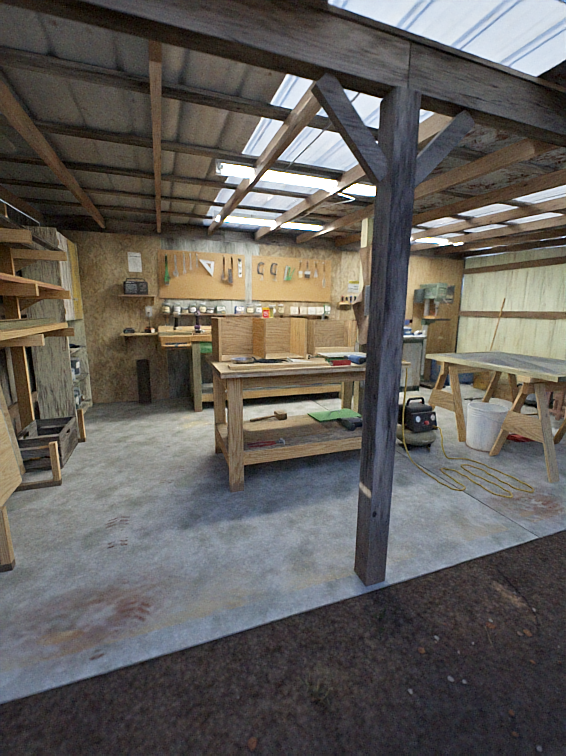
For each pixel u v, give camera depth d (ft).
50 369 10.497
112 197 9.981
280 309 15.157
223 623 4.186
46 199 10.324
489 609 4.432
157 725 3.151
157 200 8.856
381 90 3.699
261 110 5.030
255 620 4.232
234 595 4.602
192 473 8.028
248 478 7.822
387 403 4.307
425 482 7.722
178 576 4.919
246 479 7.774
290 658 3.789
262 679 3.568
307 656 3.814
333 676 3.603
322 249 15.666
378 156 3.773
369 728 3.158
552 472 7.766
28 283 6.557
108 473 7.975
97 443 9.741
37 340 6.775
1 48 3.883
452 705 3.359
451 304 18.777
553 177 7.042
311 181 7.551
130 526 6.039
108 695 3.398
